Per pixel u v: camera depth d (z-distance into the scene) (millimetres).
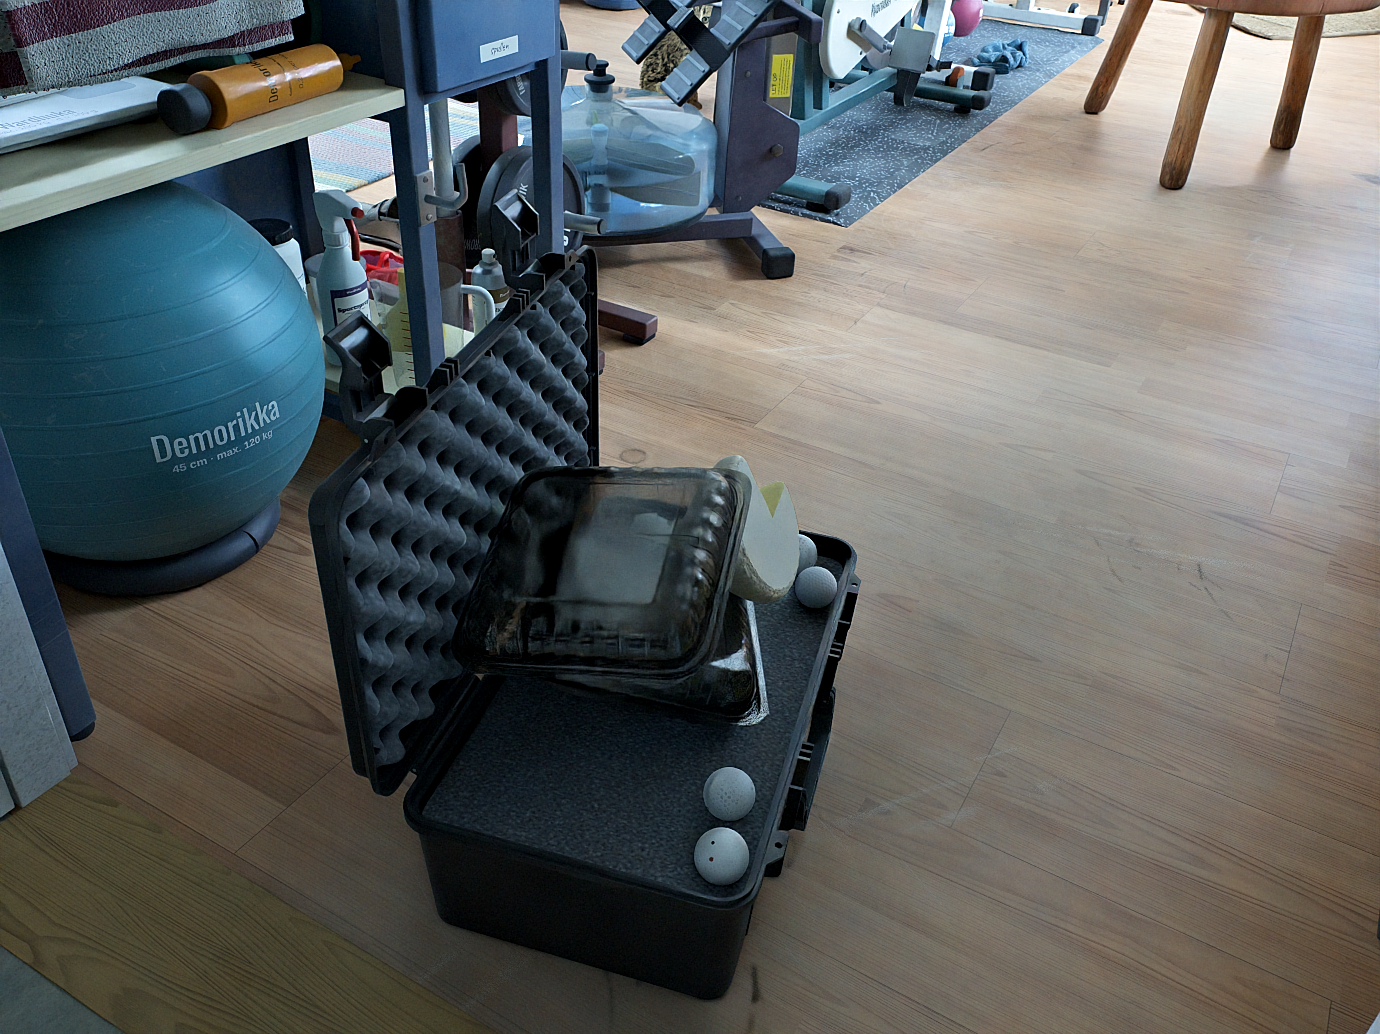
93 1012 948
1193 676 1337
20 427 1144
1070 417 1823
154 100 1112
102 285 1148
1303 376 1971
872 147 2883
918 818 1146
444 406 934
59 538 1241
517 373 1085
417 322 1441
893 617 1399
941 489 1637
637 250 2306
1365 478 1709
